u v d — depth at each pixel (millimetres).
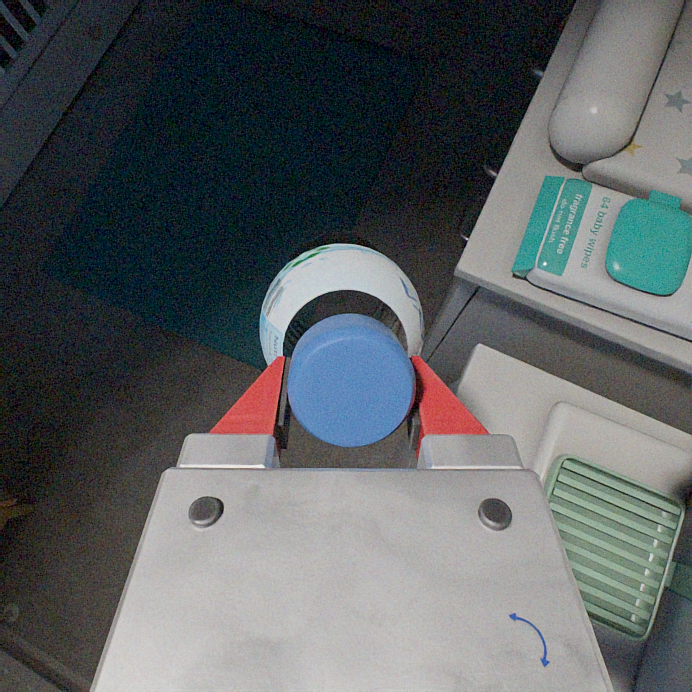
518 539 85
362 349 114
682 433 427
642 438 401
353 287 146
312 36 1577
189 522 89
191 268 1417
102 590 1237
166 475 97
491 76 1504
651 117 435
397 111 1488
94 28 1505
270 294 165
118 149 1532
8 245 1493
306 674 70
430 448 113
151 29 1647
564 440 405
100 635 1212
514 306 498
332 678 69
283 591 79
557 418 411
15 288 1456
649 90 413
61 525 1283
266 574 81
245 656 72
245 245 1421
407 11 1585
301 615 76
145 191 1489
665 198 398
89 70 1582
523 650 71
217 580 81
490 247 449
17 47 1560
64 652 1209
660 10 412
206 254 1424
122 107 1581
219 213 1452
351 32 1582
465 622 75
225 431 121
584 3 504
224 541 86
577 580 362
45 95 1474
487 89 1494
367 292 146
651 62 406
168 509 91
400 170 1451
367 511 90
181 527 88
